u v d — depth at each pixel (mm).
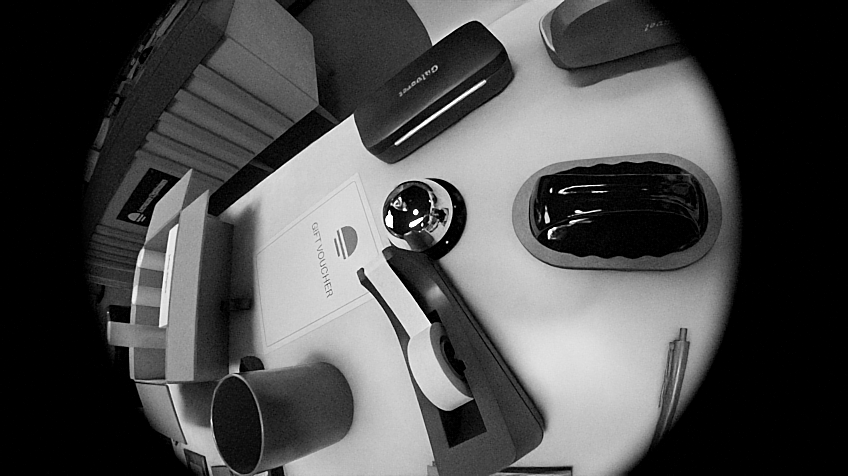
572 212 170
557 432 176
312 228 353
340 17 2004
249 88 1175
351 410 254
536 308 206
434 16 687
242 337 371
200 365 340
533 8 276
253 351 352
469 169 264
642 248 168
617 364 170
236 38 997
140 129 1146
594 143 214
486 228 241
